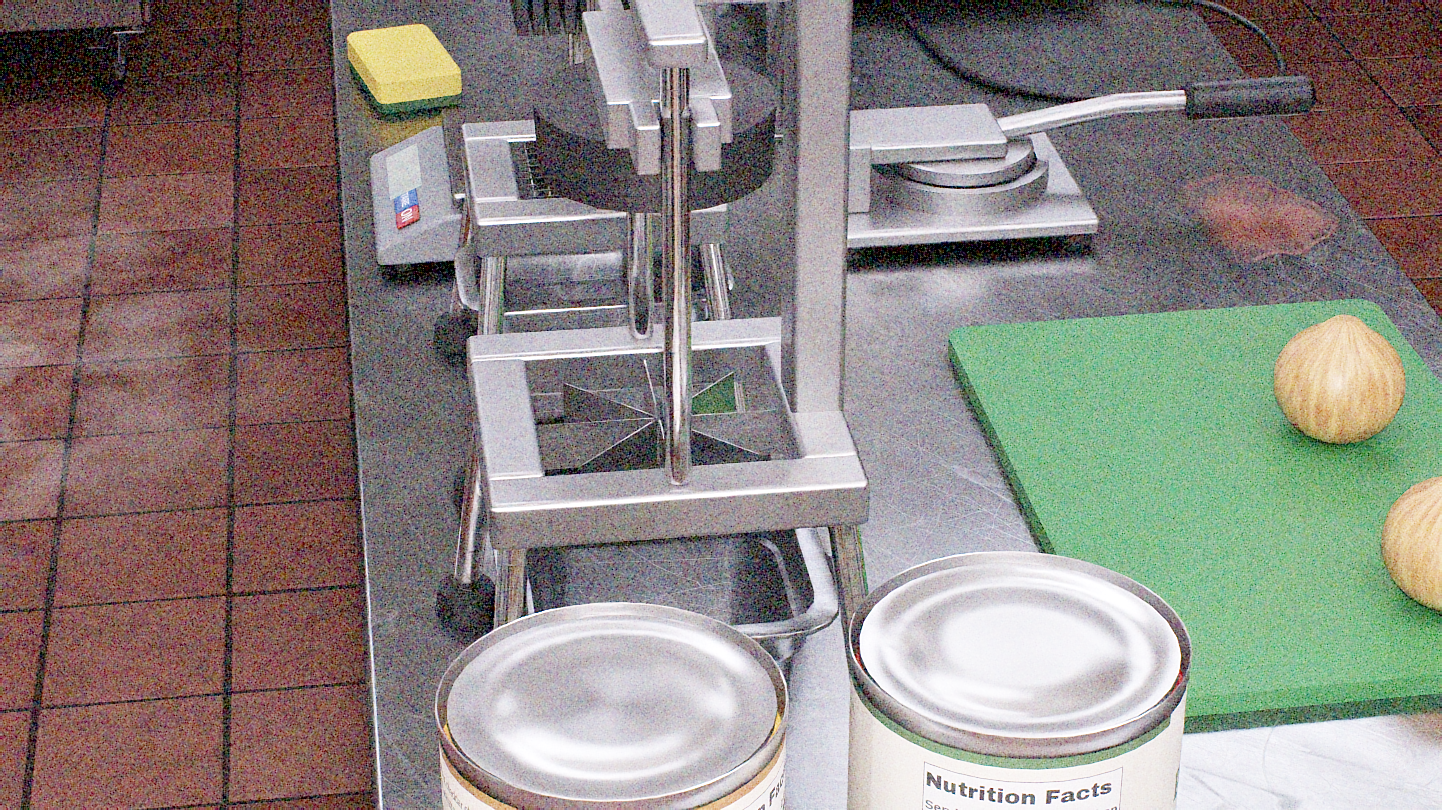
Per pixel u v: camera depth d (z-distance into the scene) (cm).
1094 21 252.9
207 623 335.7
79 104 473.5
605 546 160.7
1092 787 128.3
